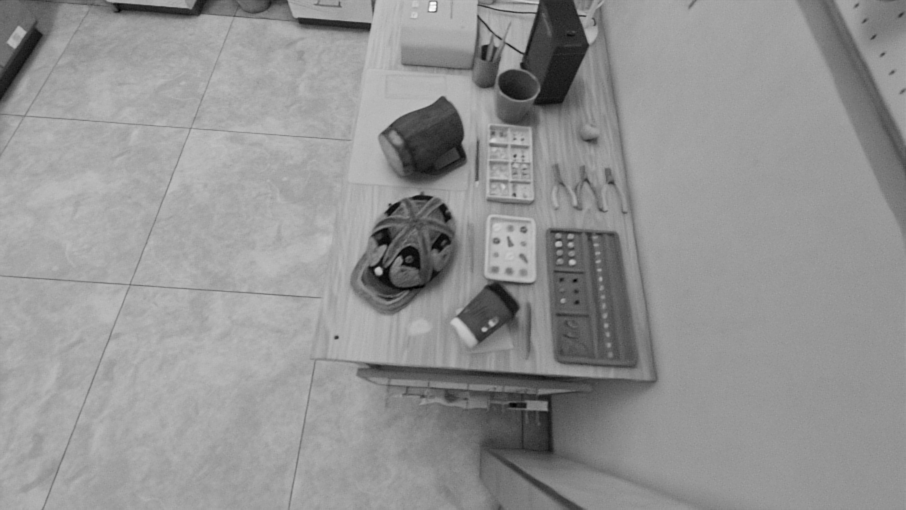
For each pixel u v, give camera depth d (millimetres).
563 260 859
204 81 1990
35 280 1555
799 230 498
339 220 879
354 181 919
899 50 385
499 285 753
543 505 663
